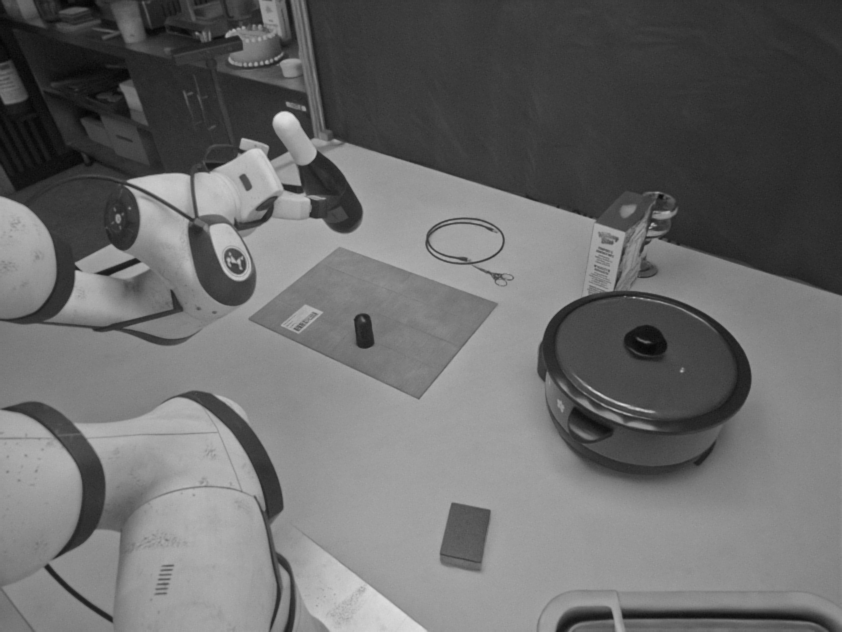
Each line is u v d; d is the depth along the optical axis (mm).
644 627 680
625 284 1182
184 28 2606
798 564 782
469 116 1505
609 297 990
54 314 566
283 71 2188
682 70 1143
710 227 1280
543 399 1016
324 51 1696
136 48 2568
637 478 891
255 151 725
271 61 2304
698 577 775
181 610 383
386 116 1675
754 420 962
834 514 833
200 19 2603
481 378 1060
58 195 3476
